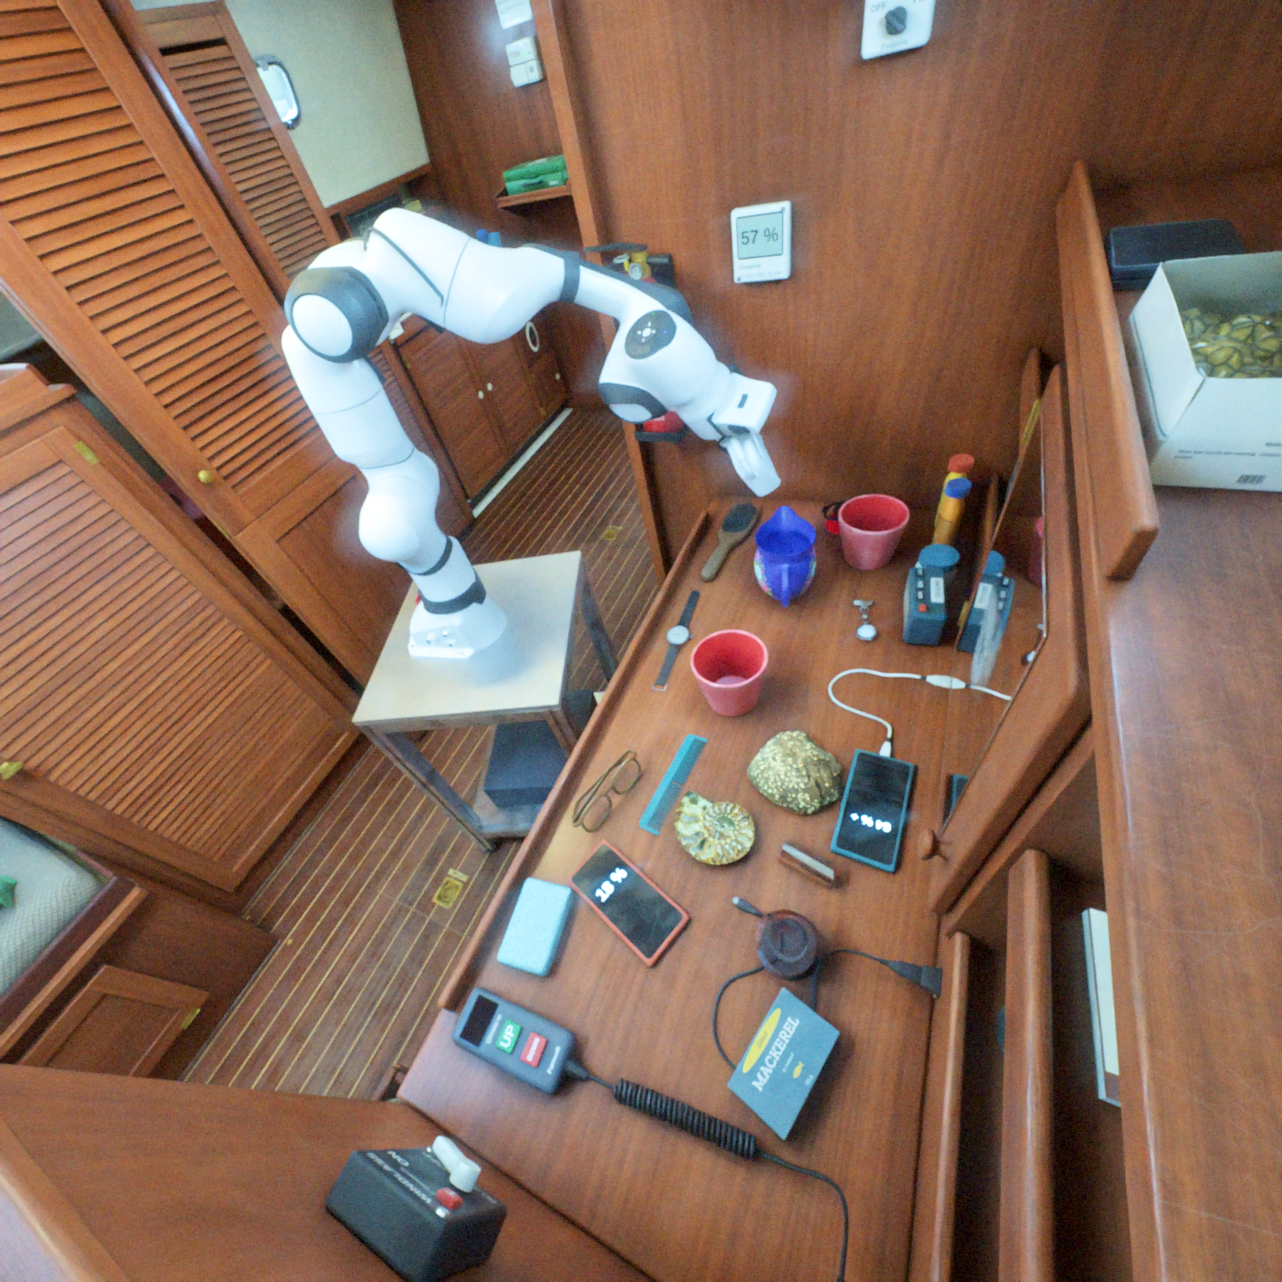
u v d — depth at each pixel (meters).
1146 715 0.241
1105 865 0.219
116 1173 0.255
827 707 0.816
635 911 0.674
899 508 0.939
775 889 0.667
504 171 2.517
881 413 0.957
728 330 0.958
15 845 1.247
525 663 1.133
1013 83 0.633
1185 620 0.266
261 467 1.330
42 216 0.942
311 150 2.229
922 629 0.824
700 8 0.689
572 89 0.784
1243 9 0.541
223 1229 0.257
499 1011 0.619
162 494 1.307
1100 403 0.358
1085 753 0.302
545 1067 0.576
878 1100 0.526
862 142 0.718
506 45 2.281
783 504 1.151
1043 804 0.350
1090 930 0.357
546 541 2.621
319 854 1.754
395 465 0.949
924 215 0.746
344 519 1.546
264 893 1.703
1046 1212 0.273
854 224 0.783
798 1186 0.500
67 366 1.894
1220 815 0.210
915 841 0.670
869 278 0.822
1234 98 0.581
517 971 0.666
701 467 1.188
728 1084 0.535
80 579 1.196
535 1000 0.642
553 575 1.304
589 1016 0.620
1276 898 0.190
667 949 0.648
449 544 1.030
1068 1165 0.301
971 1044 0.501
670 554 1.422
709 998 0.608
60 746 1.217
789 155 0.757
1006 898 0.449
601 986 0.637
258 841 1.666
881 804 0.698
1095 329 0.406
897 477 1.030
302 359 0.767
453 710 1.089
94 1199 0.233
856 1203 0.486
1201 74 0.578
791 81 0.703
